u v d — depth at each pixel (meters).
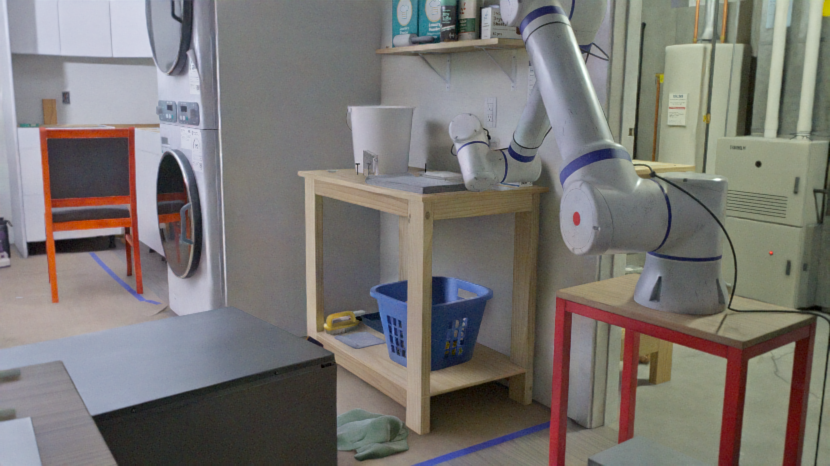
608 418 2.542
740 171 4.088
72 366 1.445
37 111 5.476
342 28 3.318
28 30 5.083
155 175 4.589
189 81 3.175
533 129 2.132
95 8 5.292
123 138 3.970
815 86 3.986
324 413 1.539
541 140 2.179
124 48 5.372
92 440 0.762
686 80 4.570
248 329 1.687
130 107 5.830
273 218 3.273
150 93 5.897
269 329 1.689
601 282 1.827
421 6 2.902
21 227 4.978
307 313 3.121
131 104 5.831
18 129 4.870
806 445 2.412
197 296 3.380
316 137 3.329
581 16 1.828
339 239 3.473
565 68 1.671
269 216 3.261
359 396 2.764
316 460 1.542
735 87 4.519
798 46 4.044
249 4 3.069
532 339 2.668
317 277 3.029
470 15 2.713
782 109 4.150
